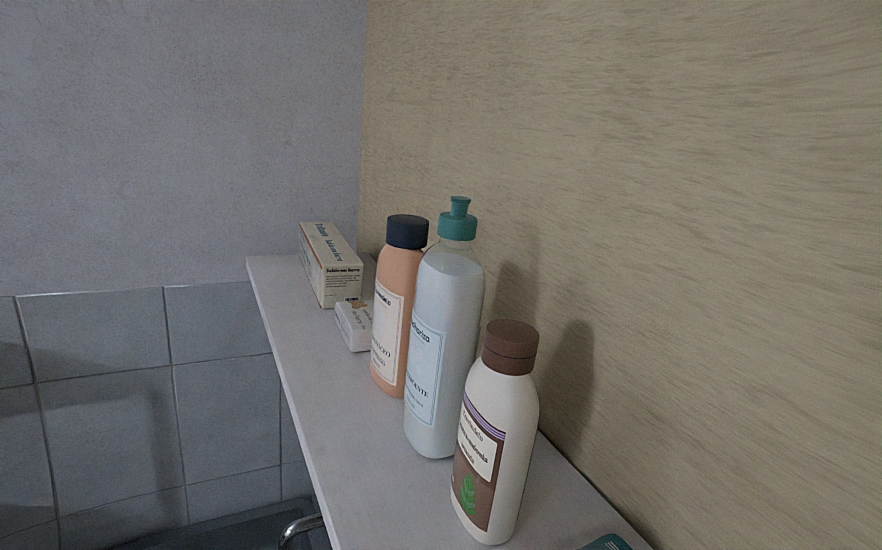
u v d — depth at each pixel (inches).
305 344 23.25
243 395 40.81
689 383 13.16
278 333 23.98
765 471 11.53
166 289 35.07
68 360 34.12
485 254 22.03
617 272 15.16
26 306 31.94
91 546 40.24
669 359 13.68
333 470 15.95
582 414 17.04
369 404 19.39
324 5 32.65
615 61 14.65
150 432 38.62
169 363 37.19
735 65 11.49
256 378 40.73
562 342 17.71
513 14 18.99
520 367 12.27
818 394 10.46
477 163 22.14
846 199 9.83
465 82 22.62
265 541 45.63
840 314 10.02
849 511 10.40
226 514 44.59
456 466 14.51
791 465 11.05
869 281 9.64
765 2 10.99
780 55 10.71
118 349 35.22
